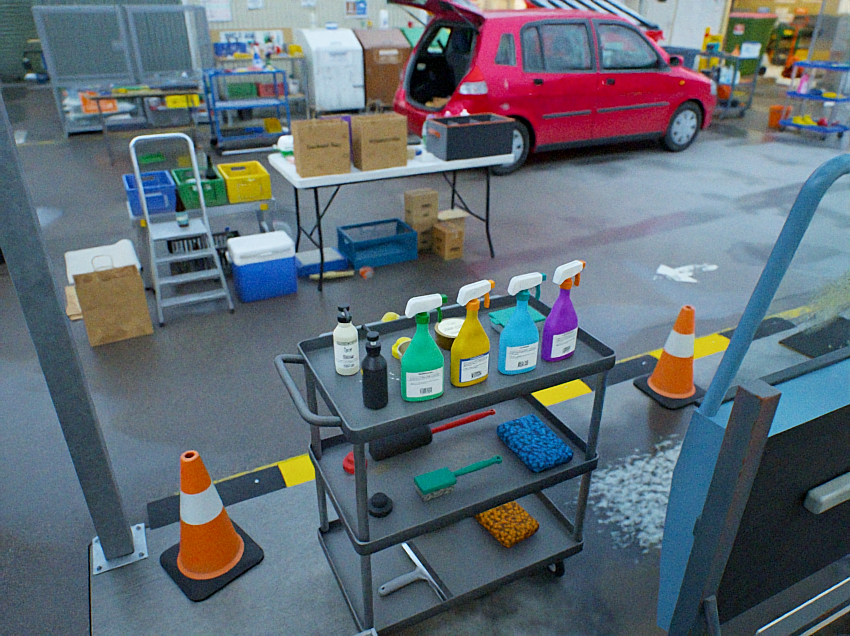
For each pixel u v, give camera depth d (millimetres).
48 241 4779
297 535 2225
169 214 3876
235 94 9000
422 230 4600
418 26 10779
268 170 6658
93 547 2167
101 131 8415
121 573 2078
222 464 2554
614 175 6536
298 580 2056
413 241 4480
